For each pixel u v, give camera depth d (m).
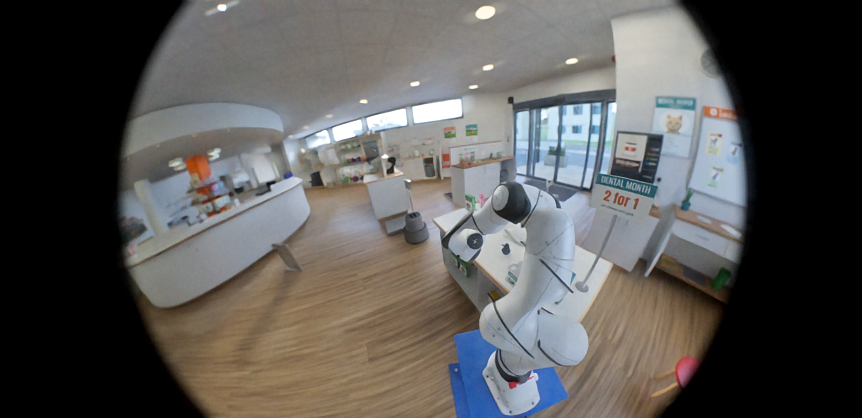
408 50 1.824
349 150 6.444
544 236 0.276
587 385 0.481
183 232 0.951
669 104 0.636
